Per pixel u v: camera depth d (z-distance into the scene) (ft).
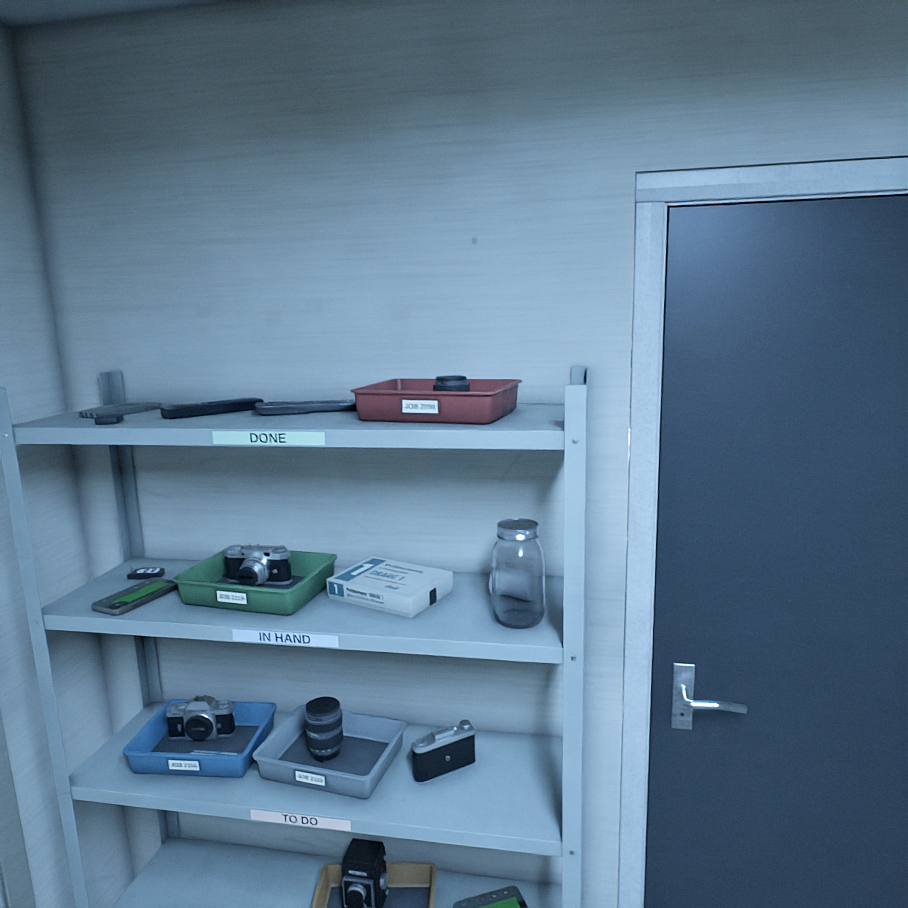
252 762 4.839
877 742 4.694
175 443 3.963
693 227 4.240
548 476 4.675
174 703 5.112
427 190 4.432
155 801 4.536
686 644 4.797
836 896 4.982
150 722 5.027
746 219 4.178
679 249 4.281
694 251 4.267
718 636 4.743
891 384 4.220
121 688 5.700
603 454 4.576
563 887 4.092
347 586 4.404
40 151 4.857
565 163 4.249
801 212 4.116
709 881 5.142
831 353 4.245
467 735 4.675
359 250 4.591
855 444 4.328
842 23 3.839
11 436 4.143
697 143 4.094
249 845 5.795
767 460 4.445
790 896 5.047
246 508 5.144
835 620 4.576
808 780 4.839
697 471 4.539
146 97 4.640
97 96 4.700
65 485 5.243
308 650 5.299
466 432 3.636
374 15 4.273
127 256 4.901
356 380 4.782
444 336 4.607
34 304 4.929
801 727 4.769
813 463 4.397
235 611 4.360
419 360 4.672
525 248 4.396
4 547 4.704
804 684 4.703
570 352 4.479
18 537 4.287
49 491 5.089
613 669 4.877
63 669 5.248
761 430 4.413
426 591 4.307
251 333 4.851
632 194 4.216
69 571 5.295
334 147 4.483
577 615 3.724
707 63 3.999
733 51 3.963
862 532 4.430
